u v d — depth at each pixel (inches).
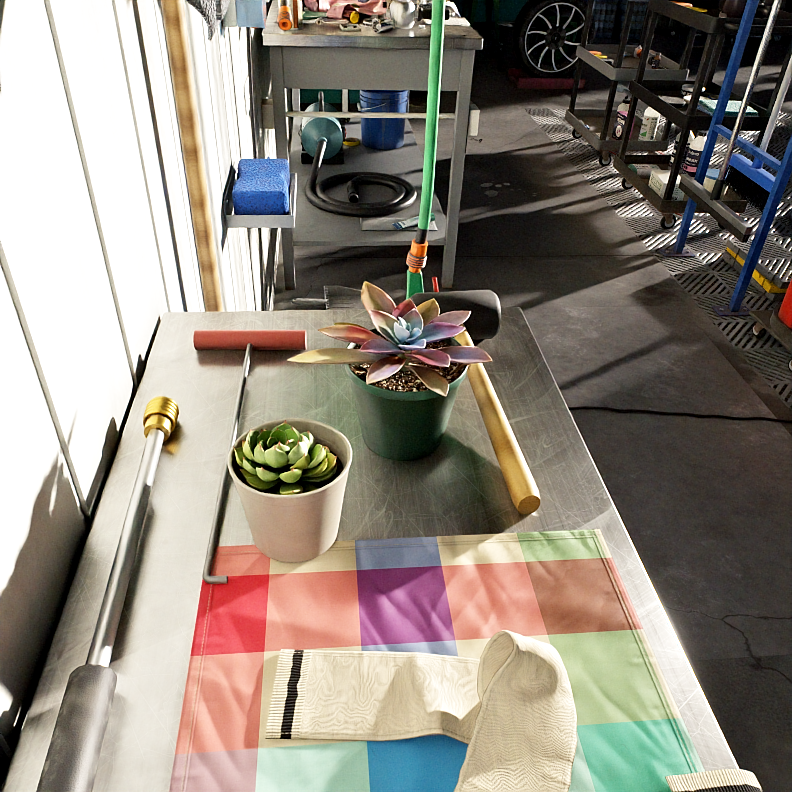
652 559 66.55
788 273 109.54
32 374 18.37
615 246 124.02
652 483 75.03
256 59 86.39
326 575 20.66
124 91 27.73
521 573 20.97
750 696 55.58
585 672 18.41
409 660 18.36
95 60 24.24
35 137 18.97
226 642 18.75
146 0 31.68
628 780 16.22
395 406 22.76
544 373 29.61
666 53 270.30
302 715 17.11
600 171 156.24
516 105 199.73
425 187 50.11
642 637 19.33
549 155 164.13
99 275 24.05
